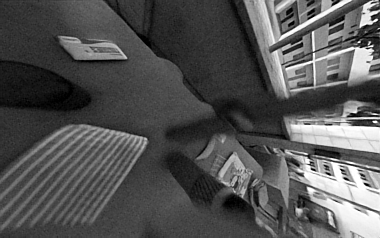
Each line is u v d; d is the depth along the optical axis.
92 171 0.133
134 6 0.723
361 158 0.830
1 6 0.136
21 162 0.101
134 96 0.233
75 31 0.180
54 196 0.115
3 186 0.096
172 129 0.052
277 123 1.117
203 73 1.037
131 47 0.240
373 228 2.575
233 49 0.699
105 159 0.144
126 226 0.199
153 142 0.251
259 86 0.841
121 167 0.151
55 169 0.114
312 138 1.052
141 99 0.243
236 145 0.545
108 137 0.151
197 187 0.146
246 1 0.473
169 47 0.971
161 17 0.762
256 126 1.384
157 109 0.267
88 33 0.192
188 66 1.060
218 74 0.950
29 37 0.148
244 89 0.946
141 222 0.216
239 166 0.514
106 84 0.202
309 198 3.457
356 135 0.884
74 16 0.181
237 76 0.865
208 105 0.867
